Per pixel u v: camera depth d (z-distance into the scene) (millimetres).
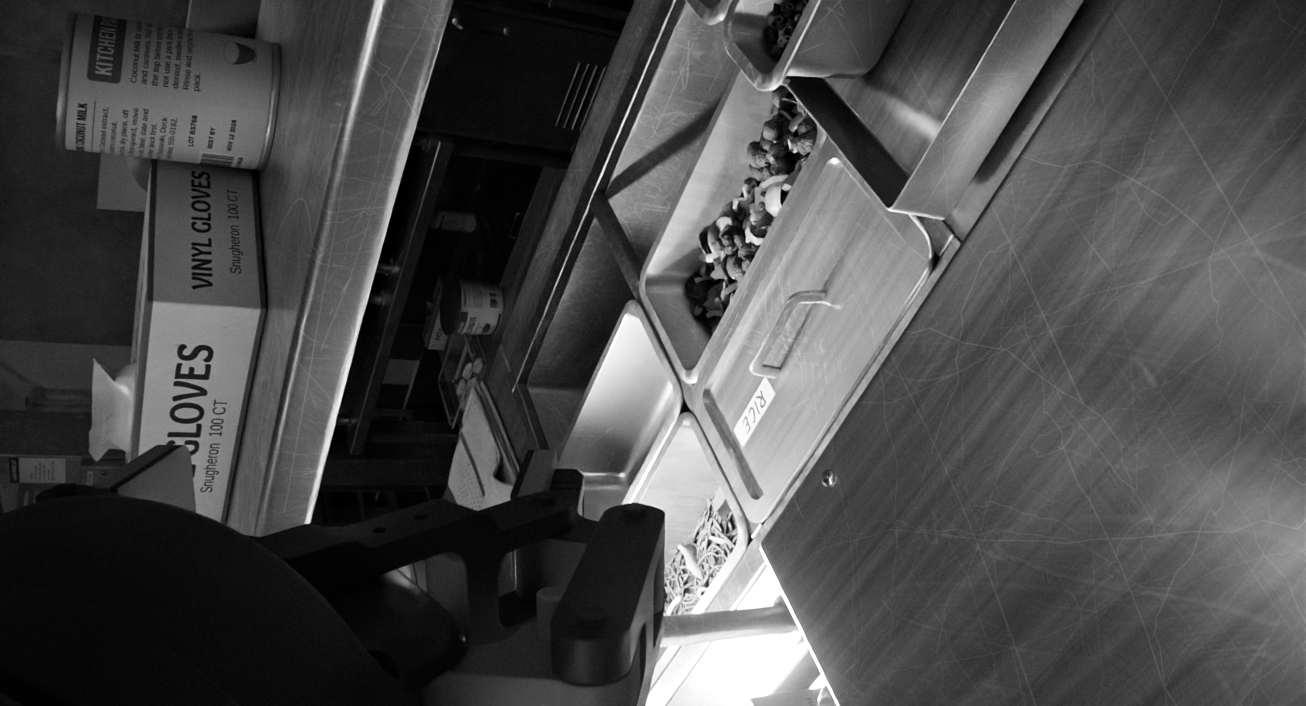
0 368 3715
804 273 902
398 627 150
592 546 181
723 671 981
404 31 374
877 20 766
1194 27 255
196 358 538
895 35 795
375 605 158
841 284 858
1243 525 238
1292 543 227
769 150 1002
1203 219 252
